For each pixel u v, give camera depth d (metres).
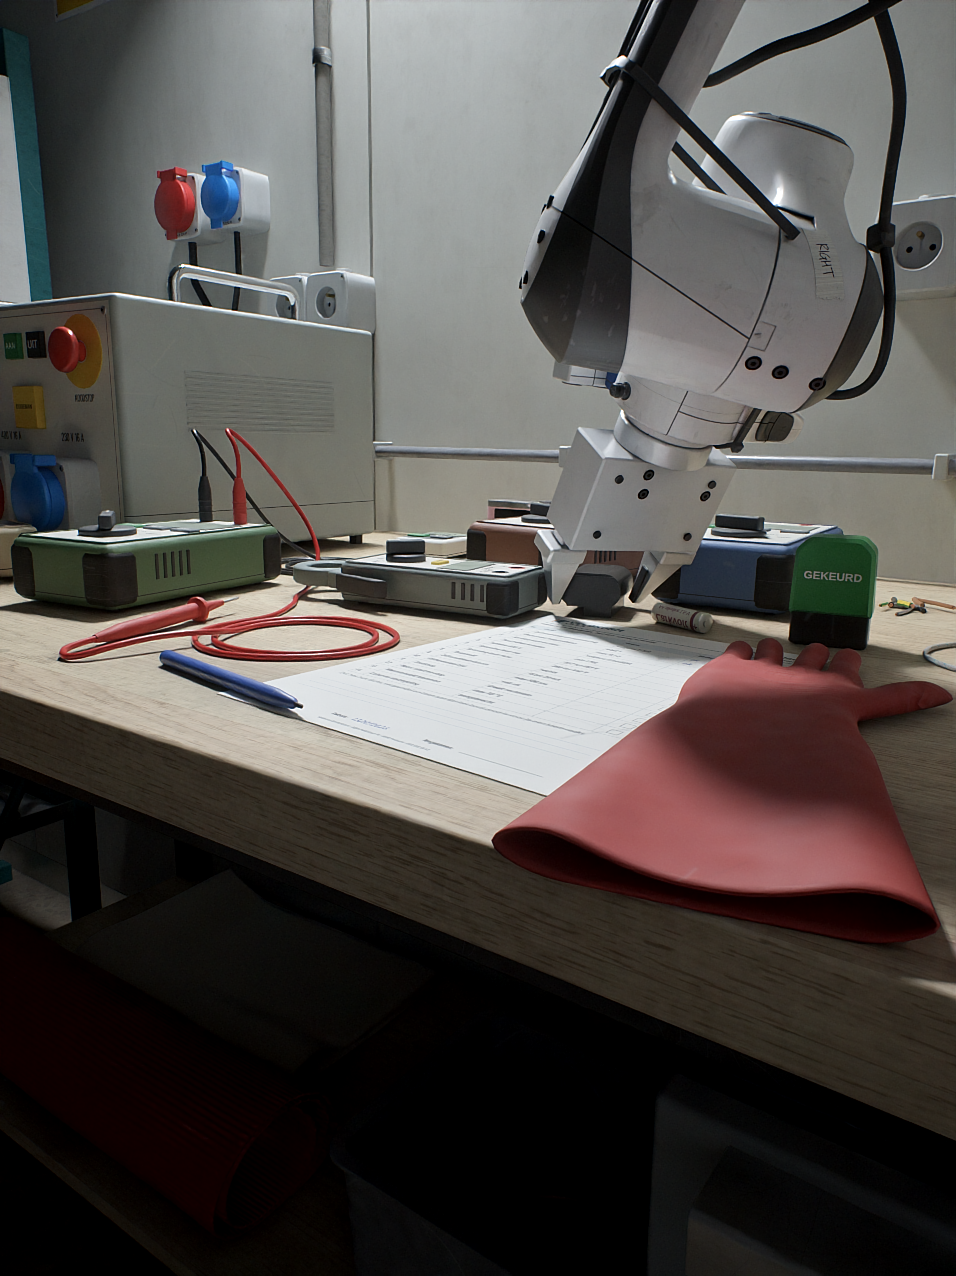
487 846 0.308
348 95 1.217
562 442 1.118
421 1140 0.922
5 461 0.913
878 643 0.624
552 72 1.048
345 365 1.062
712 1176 0.306
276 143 1.302
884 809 0.307
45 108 1.587
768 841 0.290
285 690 0.483
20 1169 1.269
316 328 1.019
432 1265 0.774
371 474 1.122
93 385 0.860
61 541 0.682
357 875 0.347
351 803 0.343
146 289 1.516
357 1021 1.203
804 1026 0.253
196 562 0.735
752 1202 0.296
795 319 0.454
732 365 0.470
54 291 1.662
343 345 1.055
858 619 0.595
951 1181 0.298
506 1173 0.969
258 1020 1.170
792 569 0.692
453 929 0.323
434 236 1.176
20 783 1.596
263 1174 0.960
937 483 0.891
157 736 0.410
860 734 0.394
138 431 0.859
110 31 1.460
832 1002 0.247
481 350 1.163
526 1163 0.982
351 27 1.196
